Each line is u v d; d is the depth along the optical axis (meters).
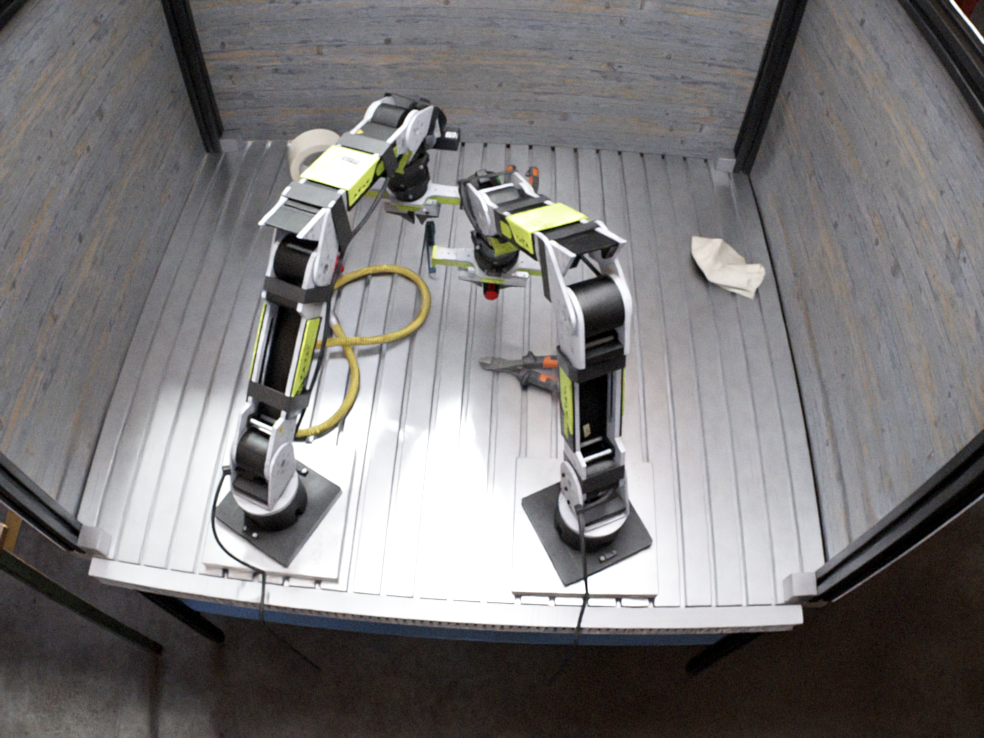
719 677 1.561
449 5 1.207
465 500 1.056
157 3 1.128
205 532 1.028
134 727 1.450
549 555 0.982
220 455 1.097
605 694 1.546
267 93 1.383
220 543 0.914
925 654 1.558
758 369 1.187
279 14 1.222
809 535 1.025
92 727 1.437
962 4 1.677
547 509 1.015
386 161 0.892
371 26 1.249
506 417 1.132
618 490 0.935
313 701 1.523
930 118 0.738
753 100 1.317
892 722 1.467
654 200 1.400
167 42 1.202
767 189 1.347
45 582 1.081
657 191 1.415
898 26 0.789
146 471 1.066
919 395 0.779
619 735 1.492
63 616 1.586
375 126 0.924
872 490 0.883
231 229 1.346
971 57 0.589
